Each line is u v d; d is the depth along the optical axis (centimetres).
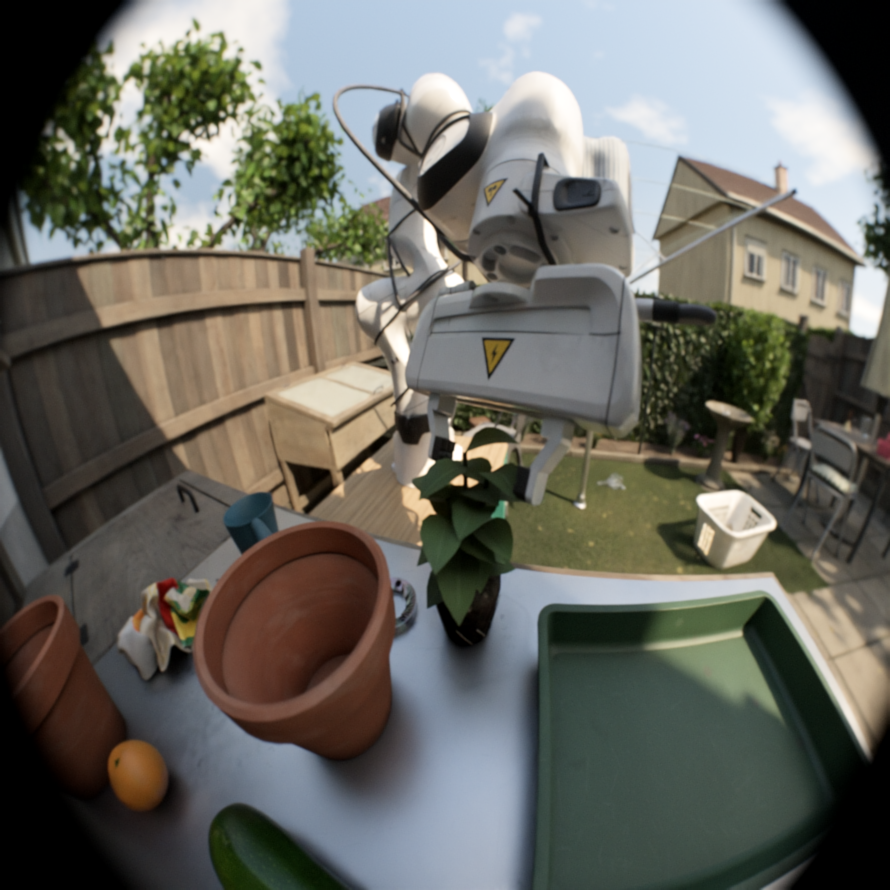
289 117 271.0
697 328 209.7
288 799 11.0
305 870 6.3
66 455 41.3
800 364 162.8
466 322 19.5
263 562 17.0
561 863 8.1
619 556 139.8
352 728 12.0
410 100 28.2
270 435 159.2
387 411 188.7
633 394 10.9
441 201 21.0
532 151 14.0
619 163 62.1
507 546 17.8
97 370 52.8
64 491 39.2
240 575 15.0
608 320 11.8
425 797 12.6
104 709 7.4
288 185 314.3
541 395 14.4
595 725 15.1
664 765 11.0
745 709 11.1
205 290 100.7
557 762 13.6
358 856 9.0
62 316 33.8
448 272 48.5
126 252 54.7
